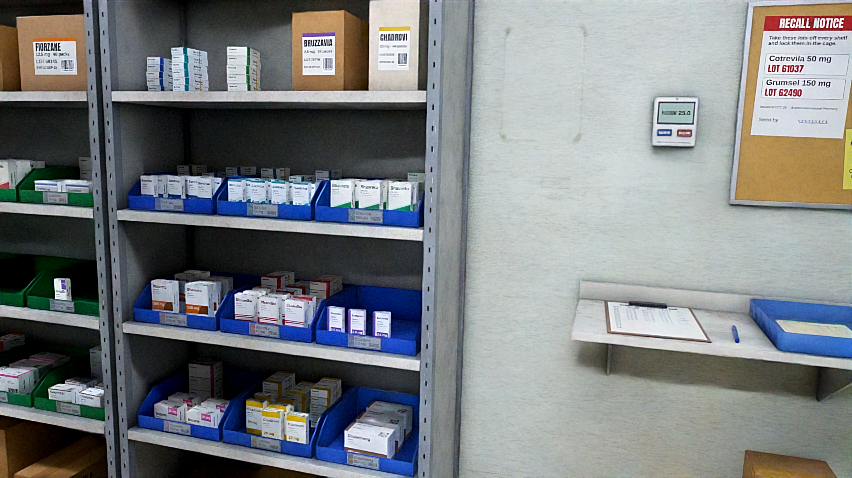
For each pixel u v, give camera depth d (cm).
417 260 196.2
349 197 167.4
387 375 204.5
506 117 183.5
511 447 196.6
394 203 164.3
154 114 198.7
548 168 181.9
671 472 183.2
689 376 178.1
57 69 188.3
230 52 176.6
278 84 202.0
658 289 175.8
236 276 213.0
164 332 185.1
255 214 173.8
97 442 237.7
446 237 172.1
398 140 192.8
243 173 197.0
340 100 159.3
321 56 162.6
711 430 178.3
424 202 163.8
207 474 216.8
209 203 177.7
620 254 179.2
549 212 183.5
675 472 182.8
